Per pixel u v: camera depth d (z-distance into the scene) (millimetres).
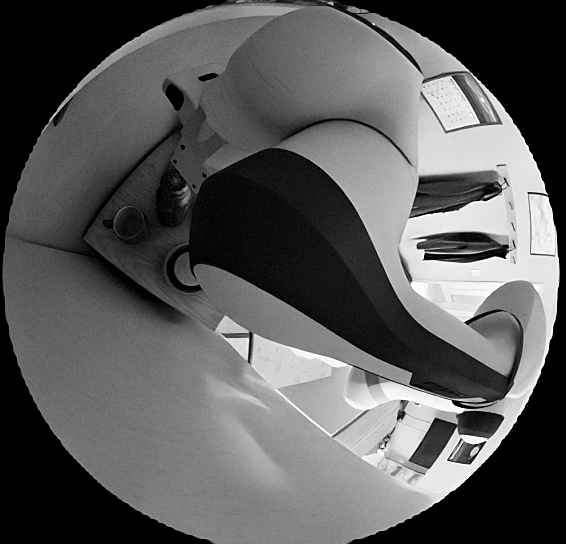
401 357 67
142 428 105
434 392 82
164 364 253
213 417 195
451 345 64
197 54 232
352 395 425
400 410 1907
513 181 505
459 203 829
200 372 316
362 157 76
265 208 56
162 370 231
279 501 91
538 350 55
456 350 64
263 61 66
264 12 65
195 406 196
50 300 134
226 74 86
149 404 143
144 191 451
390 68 51
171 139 473
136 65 135
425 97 555
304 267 57
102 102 149
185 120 135
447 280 1609
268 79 75
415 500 81
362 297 59
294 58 60
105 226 367
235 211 60
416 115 75
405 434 1746
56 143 111
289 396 1513
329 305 61
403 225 92
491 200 738
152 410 137
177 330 491
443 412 1565
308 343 77
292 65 64
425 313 68
